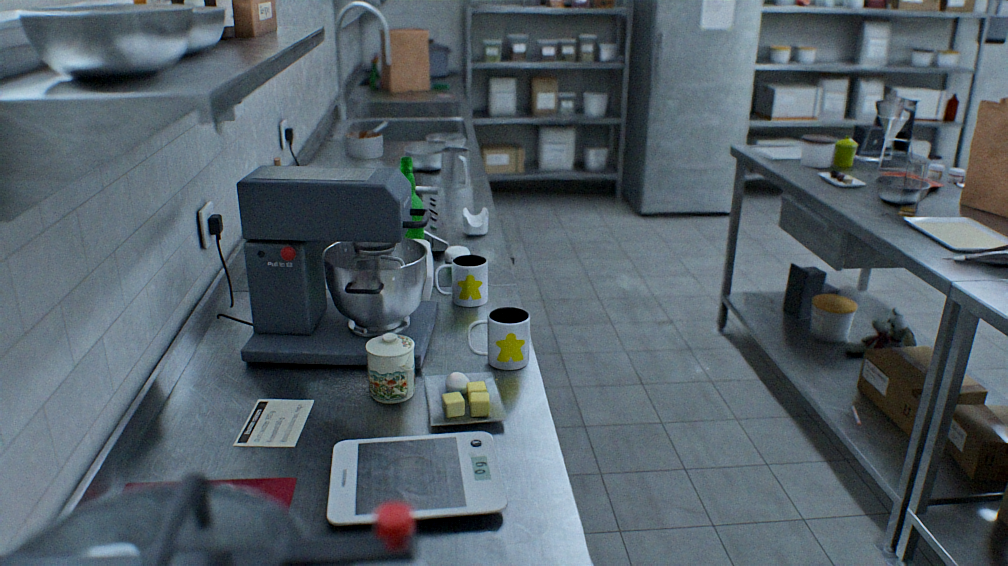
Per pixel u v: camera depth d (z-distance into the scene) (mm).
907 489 2210
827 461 2750
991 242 2220
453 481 1130
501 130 5804
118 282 1215
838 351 3112
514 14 5495
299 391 1401
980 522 2134
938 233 2289
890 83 5941
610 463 2732
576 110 5782
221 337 1597
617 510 2494
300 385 1421
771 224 5312
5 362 880
